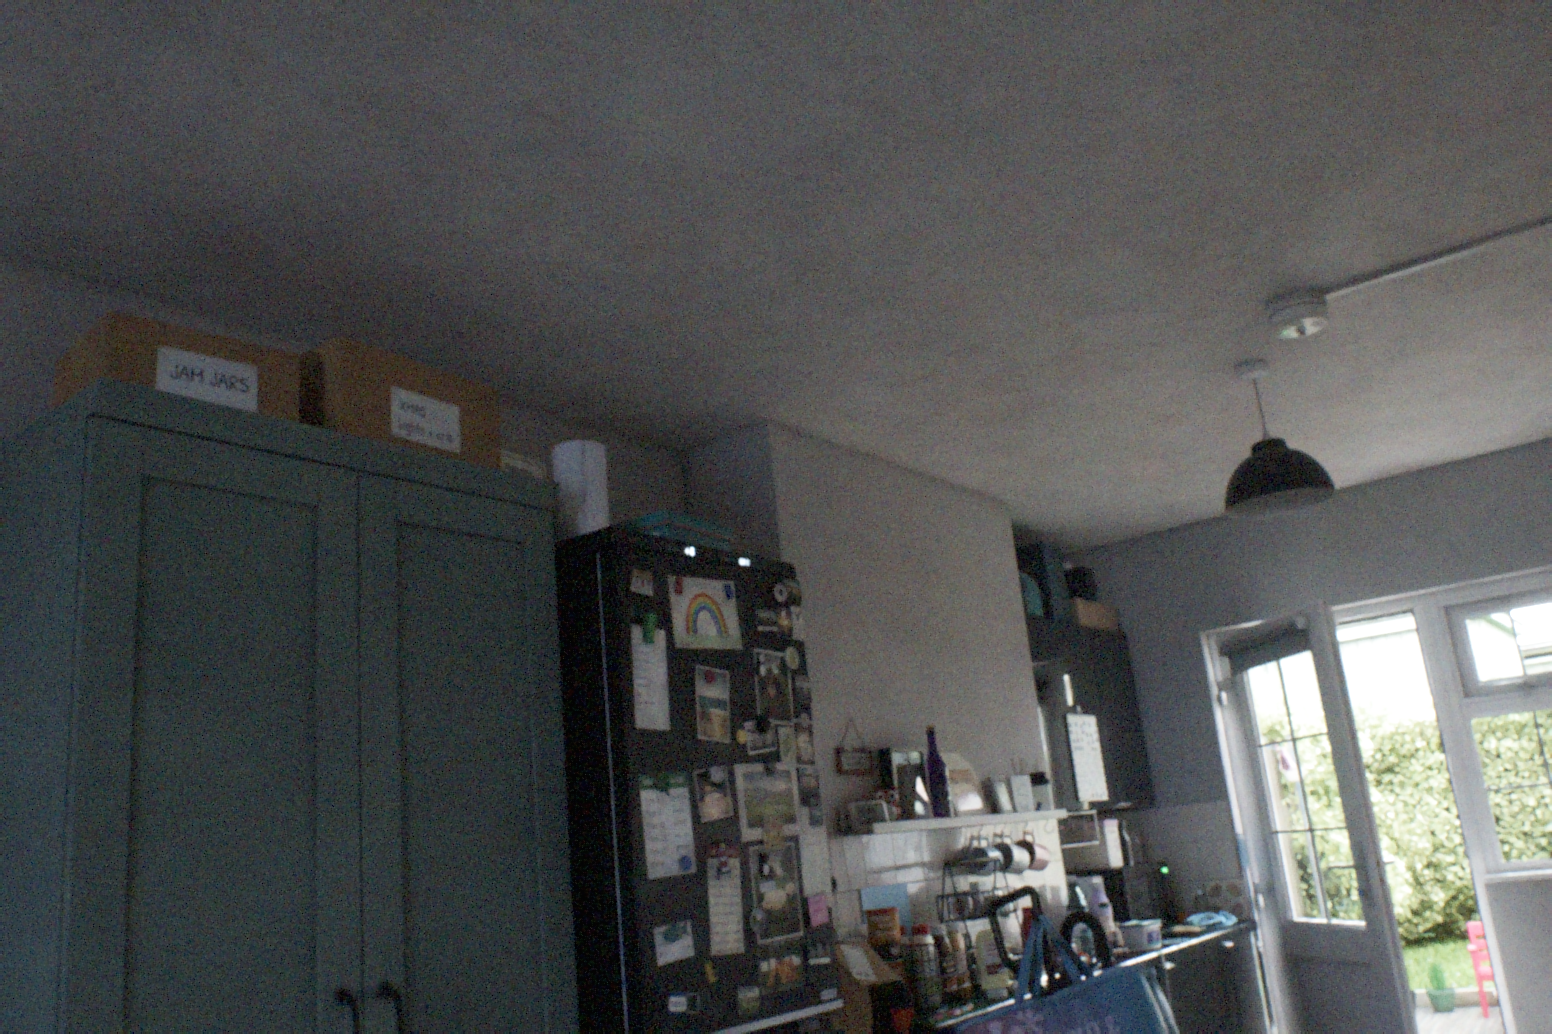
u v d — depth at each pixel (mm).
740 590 2679
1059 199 2464
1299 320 2998
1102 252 2711
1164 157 2342
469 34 1818
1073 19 1914
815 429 3677
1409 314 3220
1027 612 4704
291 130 2003
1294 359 3471
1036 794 4319
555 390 3194
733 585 2663
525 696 2297
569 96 1989
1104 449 4142
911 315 2945
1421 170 2475
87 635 1691
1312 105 2209
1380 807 10779
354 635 2029
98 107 1893
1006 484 4447
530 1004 2139
